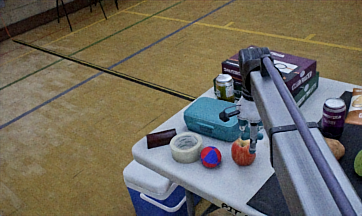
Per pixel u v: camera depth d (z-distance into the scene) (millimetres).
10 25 4960
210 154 1138
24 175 2478
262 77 795
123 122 2840
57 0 4902
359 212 461
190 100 2958
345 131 1215
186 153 1181
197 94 3025
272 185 1064
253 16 4320
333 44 3411
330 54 3260
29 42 4735
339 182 507
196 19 4521
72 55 4144
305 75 1357
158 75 3416
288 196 558
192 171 1170
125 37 4370
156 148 1295
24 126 3010
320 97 1407
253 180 1098
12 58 4346
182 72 3394
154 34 4310
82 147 2646
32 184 2388
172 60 3643
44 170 2491
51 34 4872
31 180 2423
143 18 4858
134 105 3029
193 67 3446
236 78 1463
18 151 2724
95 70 3716
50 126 2950
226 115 960
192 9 4867
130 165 1868
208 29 4189
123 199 2154
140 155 1277
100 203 2155
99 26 4853
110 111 3006
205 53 3664
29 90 3557
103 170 2399
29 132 2922
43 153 2656
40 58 4213
